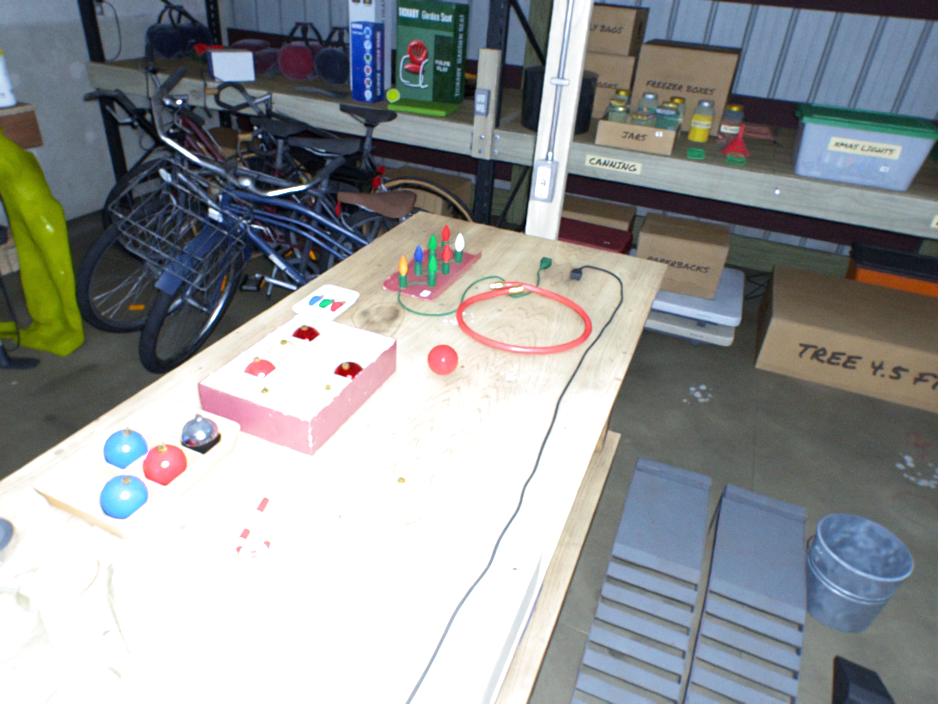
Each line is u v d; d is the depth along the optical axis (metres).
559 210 1.826
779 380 2.927
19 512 0.878
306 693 0.672
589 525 1.763
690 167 2.699
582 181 4.188
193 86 3.499
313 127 3.008
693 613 1.684
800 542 1.870
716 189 2.699
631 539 1.837
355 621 0.750
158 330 2.304
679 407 2.695
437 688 0.707
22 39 3.425
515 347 1.307
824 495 2.293
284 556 0.845
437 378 1.220
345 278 1.558
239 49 3.566
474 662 0.639
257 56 3.640
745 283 3.821
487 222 3.224
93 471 0.938
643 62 3.122
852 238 3.725
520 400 1.177
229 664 0.715
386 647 0.712
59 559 0.818
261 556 0.842
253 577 0.814
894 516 2.225
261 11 4.568
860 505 2.261
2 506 0.885
